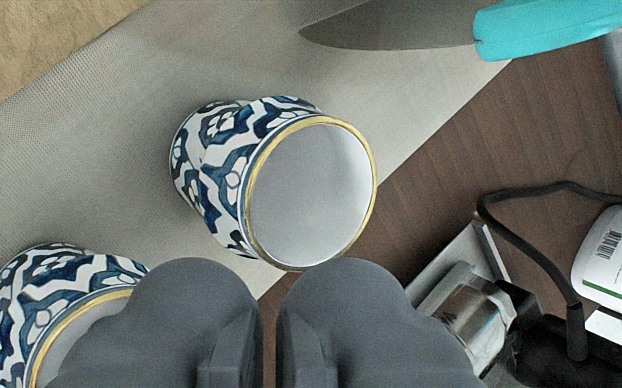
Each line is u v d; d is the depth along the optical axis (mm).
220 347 158
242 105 368
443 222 546
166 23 381
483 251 554
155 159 396
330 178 397
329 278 174
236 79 411
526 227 601
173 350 162
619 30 591
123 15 363
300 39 427
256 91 420
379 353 162
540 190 589
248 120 348
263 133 337
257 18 409
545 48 340
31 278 329
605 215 645
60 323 296
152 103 388
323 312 169
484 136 548
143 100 384
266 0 409
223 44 402
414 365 158
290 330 166
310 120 338
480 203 530
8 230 362
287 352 163
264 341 481
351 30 398
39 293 315
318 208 398
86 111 369
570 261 646
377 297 171
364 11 425
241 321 170
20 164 357
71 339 386
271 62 421
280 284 477
